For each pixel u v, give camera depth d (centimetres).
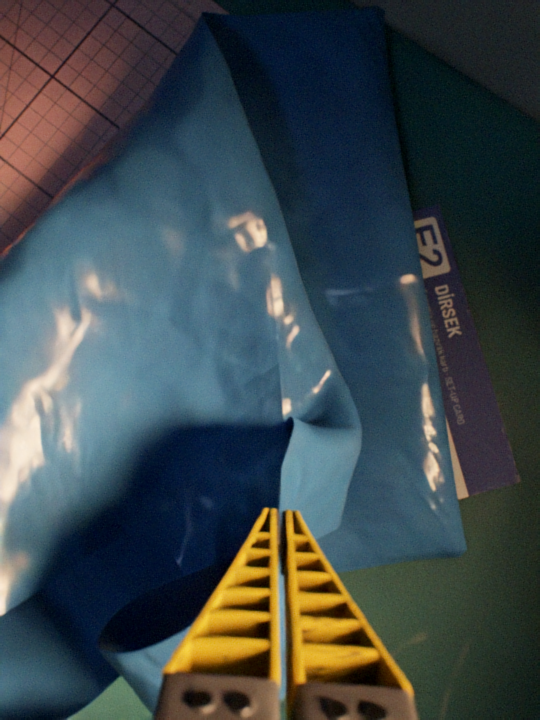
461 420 28.7
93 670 23.8
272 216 25.2
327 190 28.6
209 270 24.6
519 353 29.8
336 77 28.4
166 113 24.9
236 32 29.3
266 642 11.9
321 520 23.3
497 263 30.0
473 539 29.2
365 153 28.1
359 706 10.5
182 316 25.0
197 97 24.7
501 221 30.2
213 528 25.9
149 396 25.6
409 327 27.3
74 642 24.2
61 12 29.8
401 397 27.0
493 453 28.6
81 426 23.6
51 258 22.6
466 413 28.7
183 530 26.3
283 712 28.4
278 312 25.4
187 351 25.7
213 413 26.8
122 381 24.7
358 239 27.9
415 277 27.8
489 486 28.4
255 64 29.4
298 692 10.7
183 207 23.9
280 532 17.5
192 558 26.0
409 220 28.2
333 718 10.1
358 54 28.3
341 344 28.0
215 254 24.5
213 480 26.3
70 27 29.8
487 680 28.8
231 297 25.0
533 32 37.1
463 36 40.7
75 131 29.4
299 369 26.3
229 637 12.7
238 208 24.4
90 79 29.6
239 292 25.0
